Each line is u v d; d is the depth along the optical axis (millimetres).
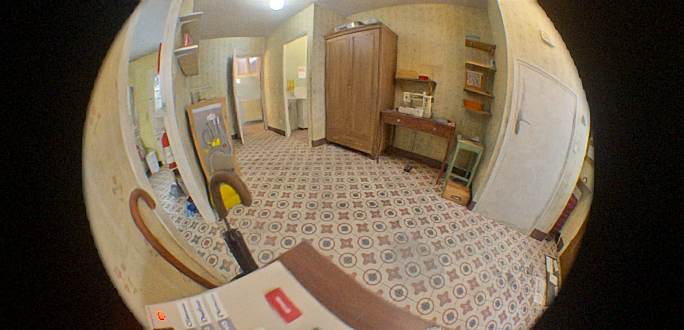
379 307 118
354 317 109
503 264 547
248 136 3370
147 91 1136
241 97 4058
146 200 149
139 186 142
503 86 713
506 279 419
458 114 1572
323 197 1475
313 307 105
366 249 955
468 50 1115
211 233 923
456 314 399
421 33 1425
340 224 1171
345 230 1116
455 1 771
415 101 1937
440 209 1269
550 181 424
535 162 570
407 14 1384
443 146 1868
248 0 1041
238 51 2422
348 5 1575
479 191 1080
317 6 1569
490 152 993
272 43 2532
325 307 121
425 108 1601
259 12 1477
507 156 804
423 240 979
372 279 746
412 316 100
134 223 85
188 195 1269
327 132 2669
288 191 1539
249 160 2177
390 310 113
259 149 2589
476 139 1378
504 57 568
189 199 1191
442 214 1206
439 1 932
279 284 124
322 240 1025
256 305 92
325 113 2592
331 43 1923
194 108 977
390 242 998
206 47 1820
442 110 1713
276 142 2922
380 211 1301
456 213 1191
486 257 681
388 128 2280
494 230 885
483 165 1138
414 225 1127
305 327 82
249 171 1876
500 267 541
